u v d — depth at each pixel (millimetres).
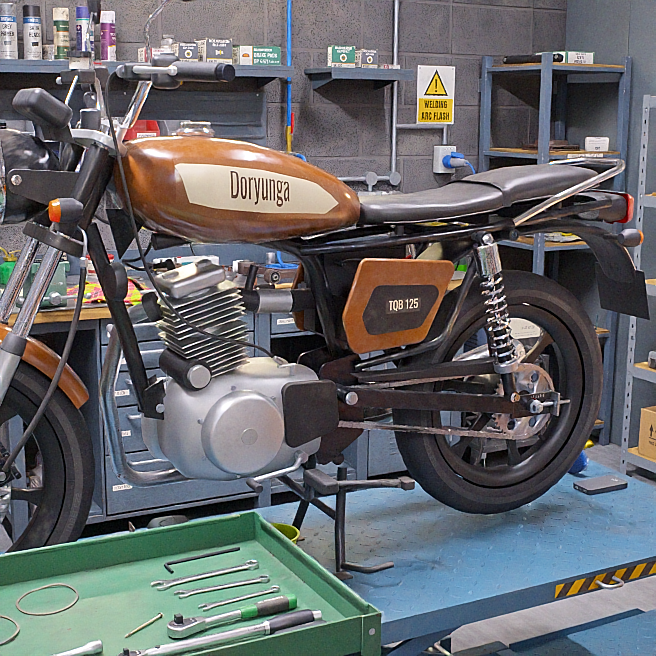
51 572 1652
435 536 2550
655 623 3301
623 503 2772
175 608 1553
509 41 5032
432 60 4860
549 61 4549
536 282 2520
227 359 2158
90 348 3738
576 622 3322
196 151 1992
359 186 4804
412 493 2837
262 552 1755
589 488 2837
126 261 2135
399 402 2304
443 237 2307
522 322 4524
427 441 2449
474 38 4941
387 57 4750
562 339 2607
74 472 2081
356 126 4744
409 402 2316
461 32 4903
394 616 2142
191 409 2115
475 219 2415
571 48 5147
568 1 5135
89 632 1477
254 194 2029
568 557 2432
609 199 2519
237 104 4456
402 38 4769
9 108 4037
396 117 4791
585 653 3116
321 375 2277
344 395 2240
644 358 4892
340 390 2259
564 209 2453
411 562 2402
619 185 4851
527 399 2475
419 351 2323
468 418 4516
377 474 4293
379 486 2257
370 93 4744
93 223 2038
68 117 1919
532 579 2316
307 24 4549
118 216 2065
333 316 2306
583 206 2478
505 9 4991
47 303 3430
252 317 3913
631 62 4757
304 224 2119
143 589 1613
